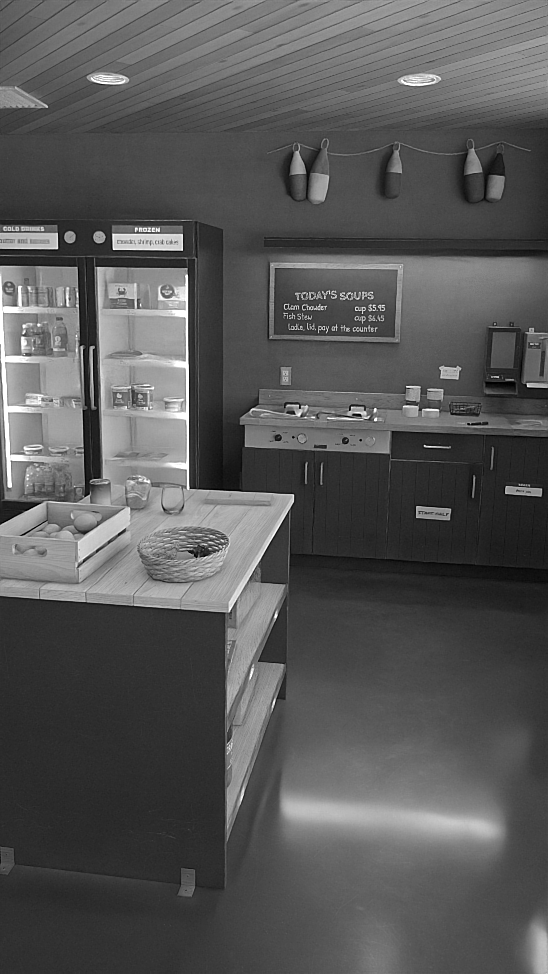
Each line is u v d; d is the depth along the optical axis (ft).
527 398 17.706
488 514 16.409
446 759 10.374
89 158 18.049
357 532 16.884
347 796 9.584
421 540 16.721
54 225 16.058
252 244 17.918
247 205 17.762
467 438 16.159
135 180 18.002
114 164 17.997
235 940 7.443
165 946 7.362
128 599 7.520
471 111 15.423
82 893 7.987
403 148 17.062
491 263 17.276
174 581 7.821
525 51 12.022
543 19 10.766
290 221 17.699
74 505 8.984
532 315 17.371
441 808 9.391
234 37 11.710
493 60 12.459
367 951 7.344
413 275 17.557
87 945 7.359
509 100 14.622
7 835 8.304
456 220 17.201
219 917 7.711
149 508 10.439
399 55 12.327
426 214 17.264
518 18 10.750
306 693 12.006
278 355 18.337
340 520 16.884
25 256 16.280
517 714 11.509
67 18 11.117
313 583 16.493
